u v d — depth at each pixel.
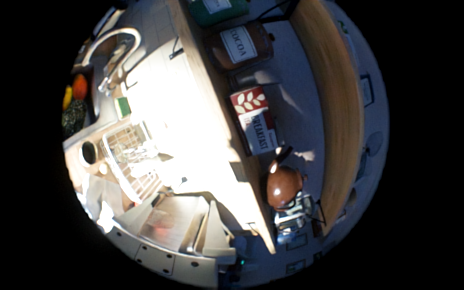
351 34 0.231
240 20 0.354
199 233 0.355
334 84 0.246
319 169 0.463
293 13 0.247
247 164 0.275
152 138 0.544
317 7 0.125
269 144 0.267
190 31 0.180
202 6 0.198
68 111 0.192
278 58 0.378
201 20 0.228
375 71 0.231
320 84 0.334
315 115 0.407
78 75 0.213
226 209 0.602
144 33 0.402
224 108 0.232
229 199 0.572
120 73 0.481
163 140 0.534
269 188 0.323
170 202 0.506
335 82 0.237
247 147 0.277
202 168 0.539
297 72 0.378
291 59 0.369
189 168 0.552
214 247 0.080
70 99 0.195
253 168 0.330
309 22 0.205
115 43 0.420
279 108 0.427
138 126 0.543
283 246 1.543
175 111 0.484
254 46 0.219
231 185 0.542
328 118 0.346
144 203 0.134
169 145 0.535
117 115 0.457
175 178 0.591
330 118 0.330
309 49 0.301
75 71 0.182
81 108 0.283
